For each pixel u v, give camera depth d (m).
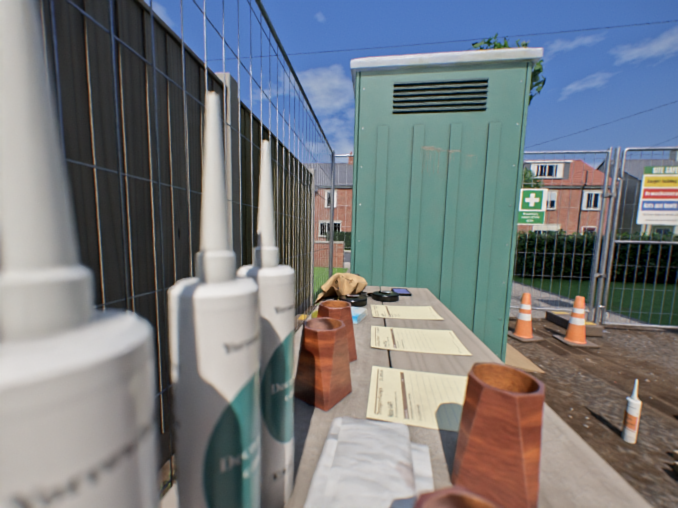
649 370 2.101
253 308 0.156
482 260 1.837
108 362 0.071
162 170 1.073
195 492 0.148
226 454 0.149
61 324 0.072
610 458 1.237
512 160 1.762
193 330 0.138
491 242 1.829
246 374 0.153
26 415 0.059
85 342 0.069
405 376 0.471
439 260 1.886
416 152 1.824
